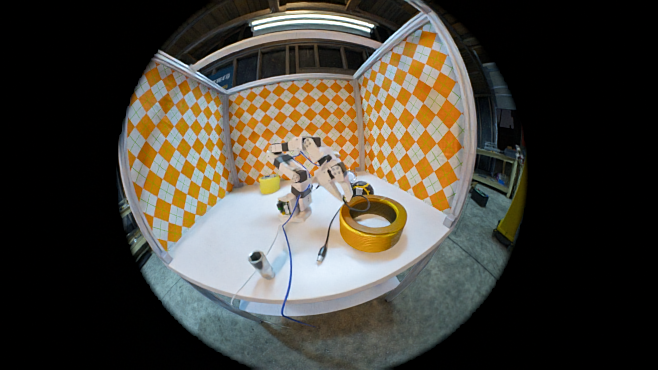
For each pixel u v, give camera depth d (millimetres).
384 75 362
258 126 593
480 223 472
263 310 268
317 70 1145
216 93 394
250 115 564
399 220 193
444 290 236
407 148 369
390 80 343
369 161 676
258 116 577
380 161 564
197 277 89
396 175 456
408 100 299
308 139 247
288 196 315
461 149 158
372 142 609
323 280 146
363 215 314
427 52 131
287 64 1059
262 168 663
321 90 597
